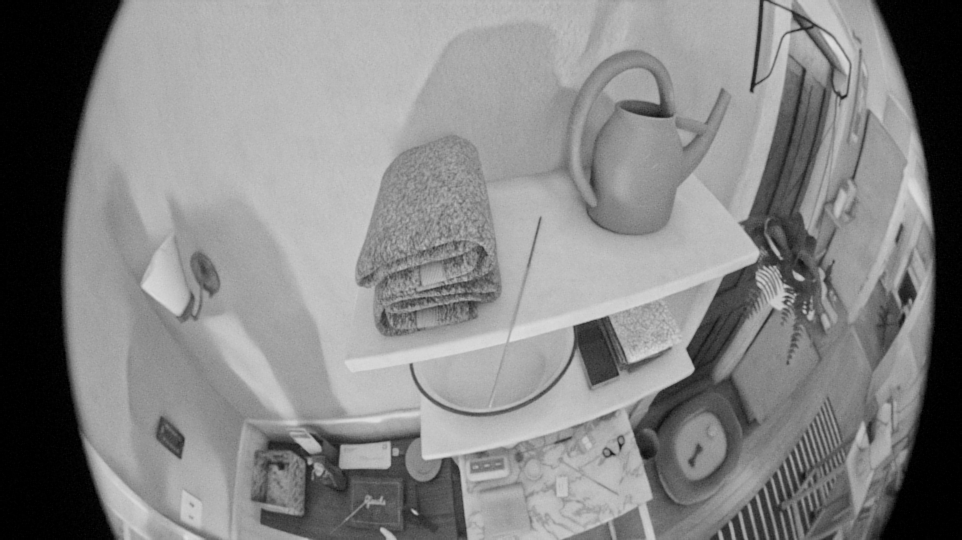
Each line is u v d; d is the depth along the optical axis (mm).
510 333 283
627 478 785
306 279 512
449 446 500
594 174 347
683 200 406
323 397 794
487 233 262
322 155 379
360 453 949
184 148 254
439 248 256
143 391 280
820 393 1239
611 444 870
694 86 402
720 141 482
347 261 511
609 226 361
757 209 752
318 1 241
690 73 386
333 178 408
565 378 567
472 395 558
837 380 1189
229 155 313
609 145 309
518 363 595
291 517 744
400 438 1056
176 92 186
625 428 896
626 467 809
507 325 293
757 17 285
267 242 437
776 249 373
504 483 836
